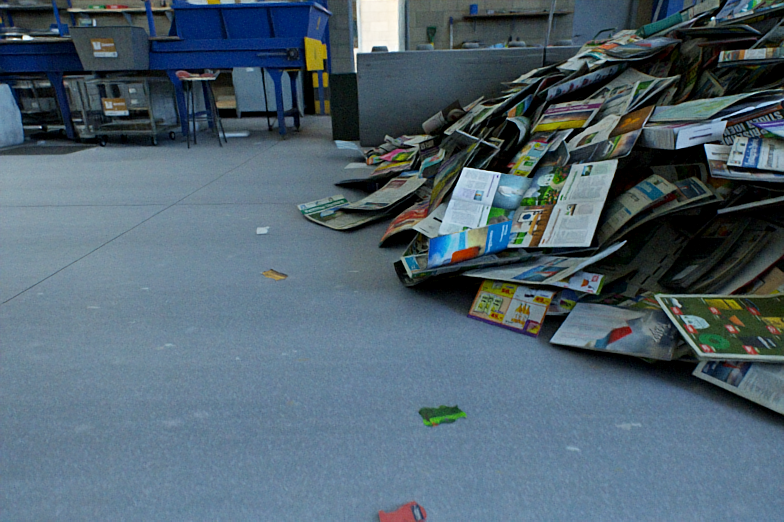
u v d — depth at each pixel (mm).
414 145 3895
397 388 1193
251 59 5023
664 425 1054
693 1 7460
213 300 1672
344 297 1668
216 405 1151
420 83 4488
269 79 7424
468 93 4503
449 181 2075
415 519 850
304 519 857
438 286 1732
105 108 4889
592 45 3850
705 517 844
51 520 871
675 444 1002
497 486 912
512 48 4367
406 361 1300
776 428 1040
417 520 848
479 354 1323
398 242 2170
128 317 1573
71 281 1854
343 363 1299
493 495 894
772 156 1489
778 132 1571
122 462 993
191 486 931
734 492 891
